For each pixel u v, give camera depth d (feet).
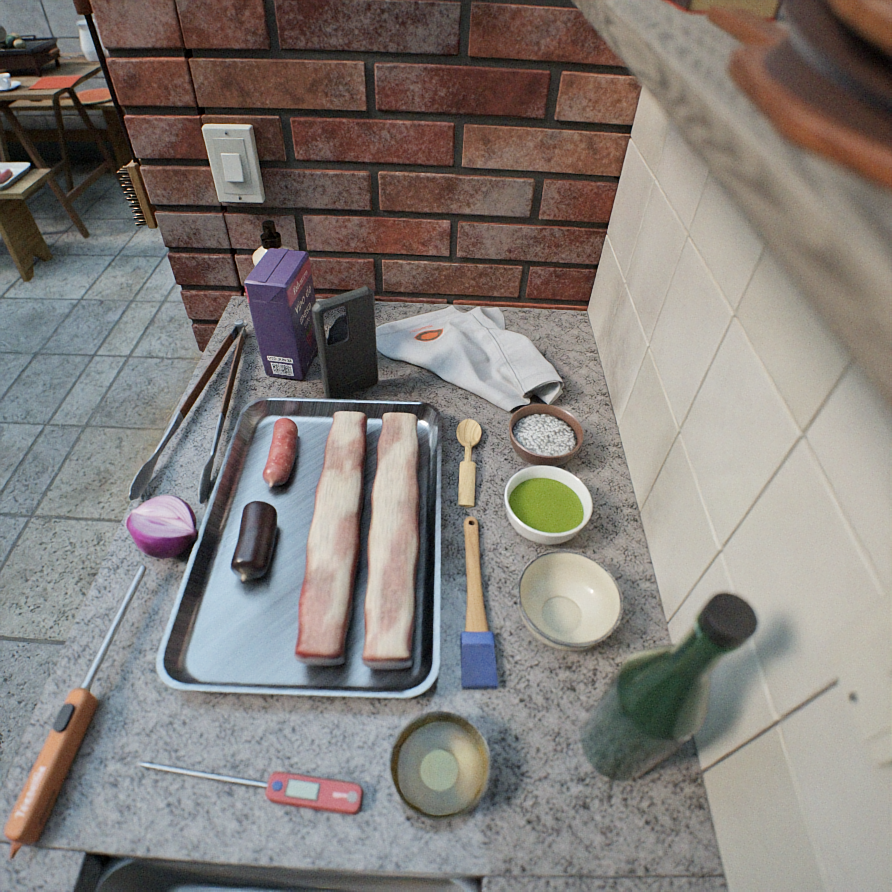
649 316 2.353
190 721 1.756
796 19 0.651
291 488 2.399
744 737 1.481
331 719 1.783
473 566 2.150
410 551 2.052
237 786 1.638
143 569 2.028
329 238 3.111
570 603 2.075
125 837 1.529
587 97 2.559
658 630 2.030
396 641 1.825
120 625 1.960
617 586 1.963
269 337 2.682
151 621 1.976
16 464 6.167
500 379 2.899
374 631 1.847
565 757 1.731
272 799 1.585
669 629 2.015
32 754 1.658
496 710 1.823
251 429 2.601
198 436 2.588
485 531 2.297
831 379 1.215
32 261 8.741
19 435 6.463
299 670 1.879
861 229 0.474
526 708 1.830
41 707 1.754
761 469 1.481
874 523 1.070
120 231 9.850
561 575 2.106
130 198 3.047
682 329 2.019
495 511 2.367
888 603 0.943
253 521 2.112
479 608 2.033
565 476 2.317
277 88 2.555
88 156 11.950
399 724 1.782
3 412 6.715
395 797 1.639
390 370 2.954
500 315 3.303
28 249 8.630
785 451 1.377
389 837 1.568
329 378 2.641
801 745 1.243
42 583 5.205
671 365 2.108
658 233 2.276
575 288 3.307
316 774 1.672
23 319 8.004
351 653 1.927
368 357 2.700
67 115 11.331
